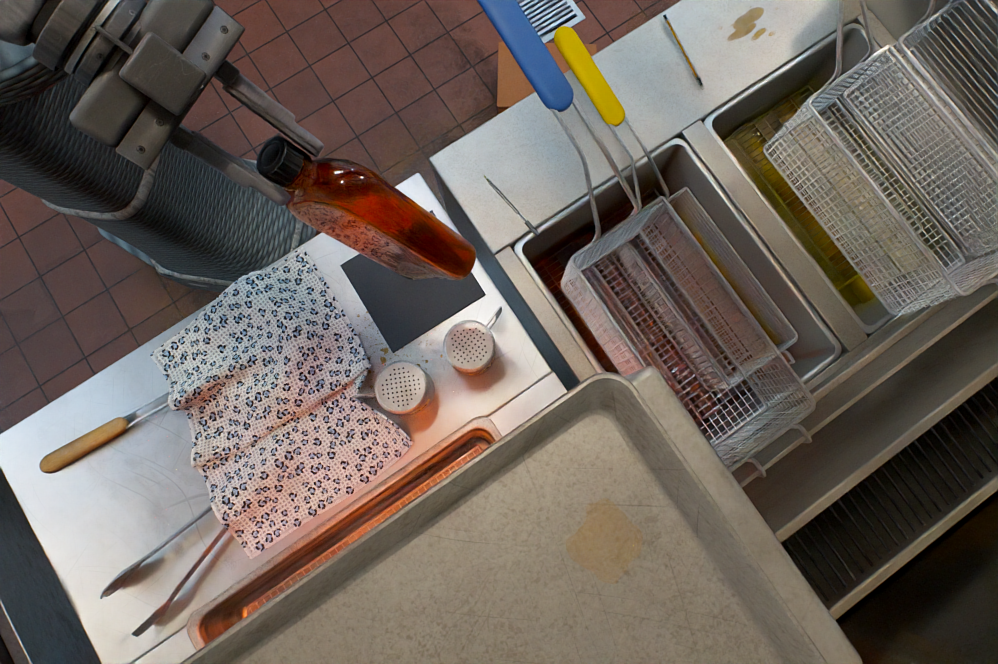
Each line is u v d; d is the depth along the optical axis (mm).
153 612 811
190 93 358
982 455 672
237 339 903
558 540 346
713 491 353
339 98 1963
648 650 337
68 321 1819
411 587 340
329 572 320
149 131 371
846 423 760
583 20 2030
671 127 994
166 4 355
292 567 950
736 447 780
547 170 976
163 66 347
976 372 651
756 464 695
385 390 817
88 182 1075
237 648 322
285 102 1957
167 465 885
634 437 351
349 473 885
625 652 336
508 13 668
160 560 862
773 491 709
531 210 964
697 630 339
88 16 332
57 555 860
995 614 524
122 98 358
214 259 1469
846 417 780
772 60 1019
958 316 745
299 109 1954
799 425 706
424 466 922
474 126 1955
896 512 678
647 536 347
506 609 339
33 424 891
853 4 1041
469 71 1989
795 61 1020
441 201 1907
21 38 335
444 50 2000
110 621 846
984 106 965
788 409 790
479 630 337
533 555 344
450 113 1961
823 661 314
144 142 371
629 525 348
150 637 844
